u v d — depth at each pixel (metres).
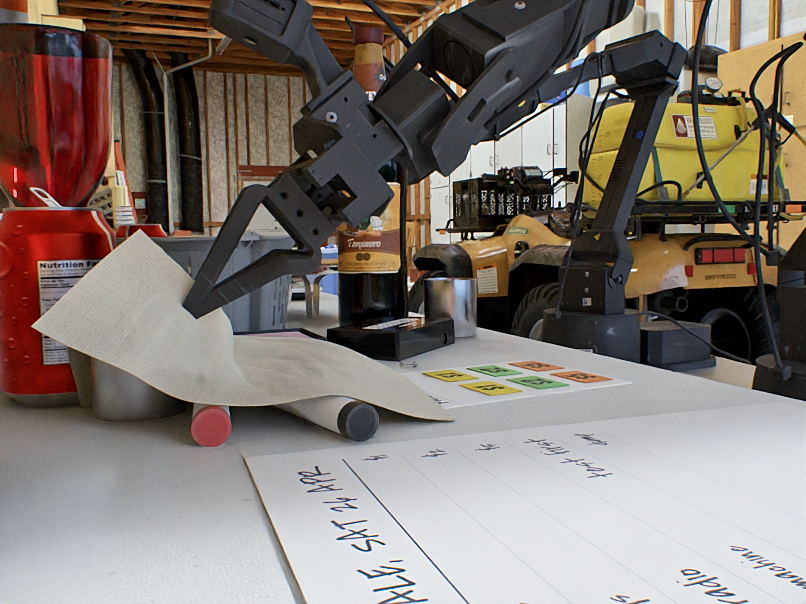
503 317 4.035
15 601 0.195
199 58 15.198
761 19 6.343
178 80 15.124
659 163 2.831
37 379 0.414
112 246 0.440
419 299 4.354
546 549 0.219
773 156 0.614
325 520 0.244
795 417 0.368
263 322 0.668
